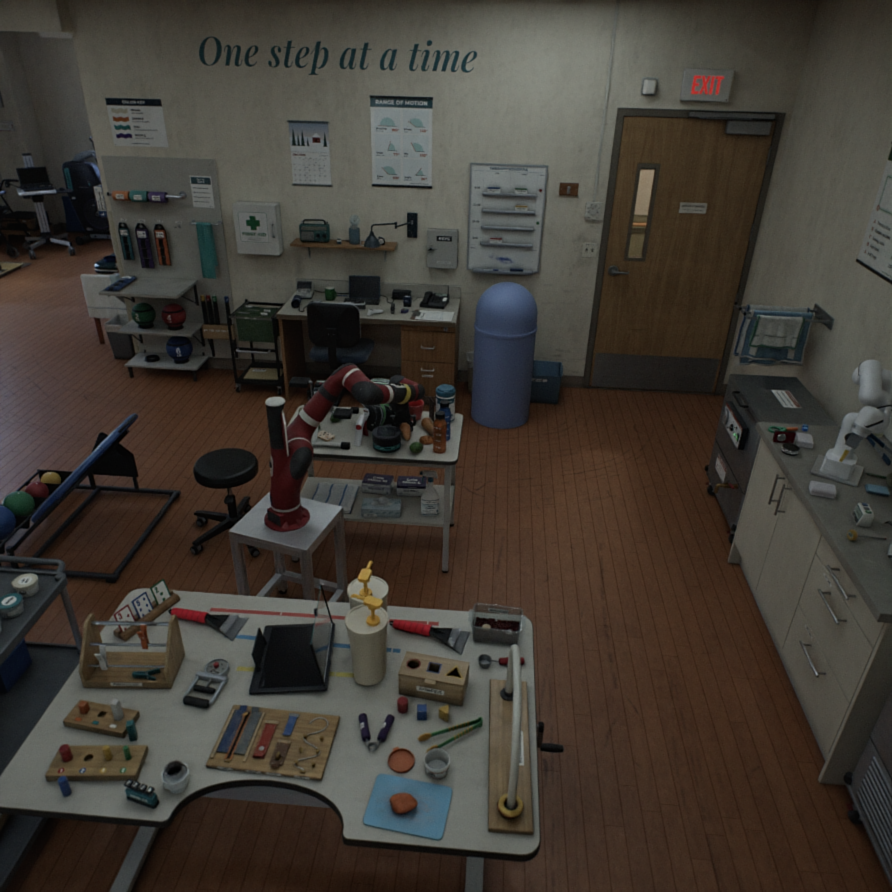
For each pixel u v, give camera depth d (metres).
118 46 5.244
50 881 2.529
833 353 4.276
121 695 2.299
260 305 6.131
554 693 3.308
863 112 4.086
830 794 2.890
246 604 2.678
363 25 5.052
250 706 2.255
